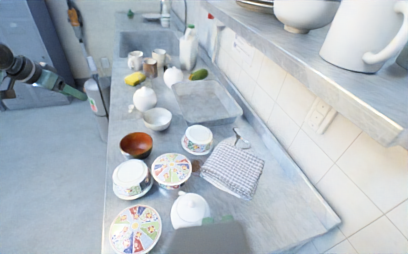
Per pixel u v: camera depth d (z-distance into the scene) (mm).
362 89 211
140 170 589
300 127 647
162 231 529
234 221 86
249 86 915
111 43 2396
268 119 810
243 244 65
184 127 849
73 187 1527
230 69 1078
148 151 657
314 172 616
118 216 496
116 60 1281
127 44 1831
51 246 1219
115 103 936
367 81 228
